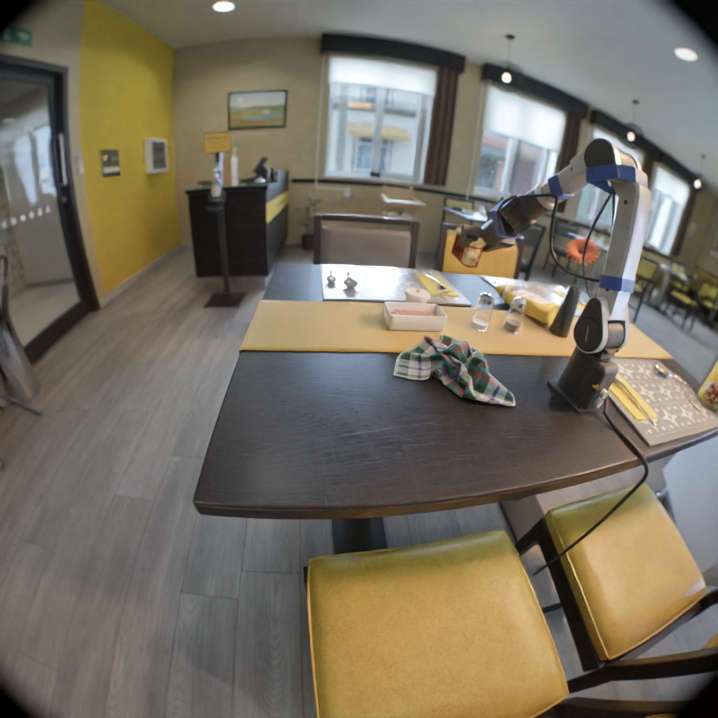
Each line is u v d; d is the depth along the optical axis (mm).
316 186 3677
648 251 4412
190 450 1198
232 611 705
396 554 517
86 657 447
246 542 907
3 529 653
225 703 470
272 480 318
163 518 921
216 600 724
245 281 2629
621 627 329
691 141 2156
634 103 2102
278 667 586
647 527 504
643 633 306
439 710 273
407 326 610
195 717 414
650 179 3465
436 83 2936
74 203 1682
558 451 370
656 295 4878
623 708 155
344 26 2223
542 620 391
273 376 469
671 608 322
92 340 1822
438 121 3175
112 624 565
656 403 461
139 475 1048
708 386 469
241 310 2313
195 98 2790
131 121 2108
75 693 341
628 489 619
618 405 452
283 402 423
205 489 296
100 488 954
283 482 317
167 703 425
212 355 1789
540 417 428
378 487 322
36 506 793
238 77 2726
